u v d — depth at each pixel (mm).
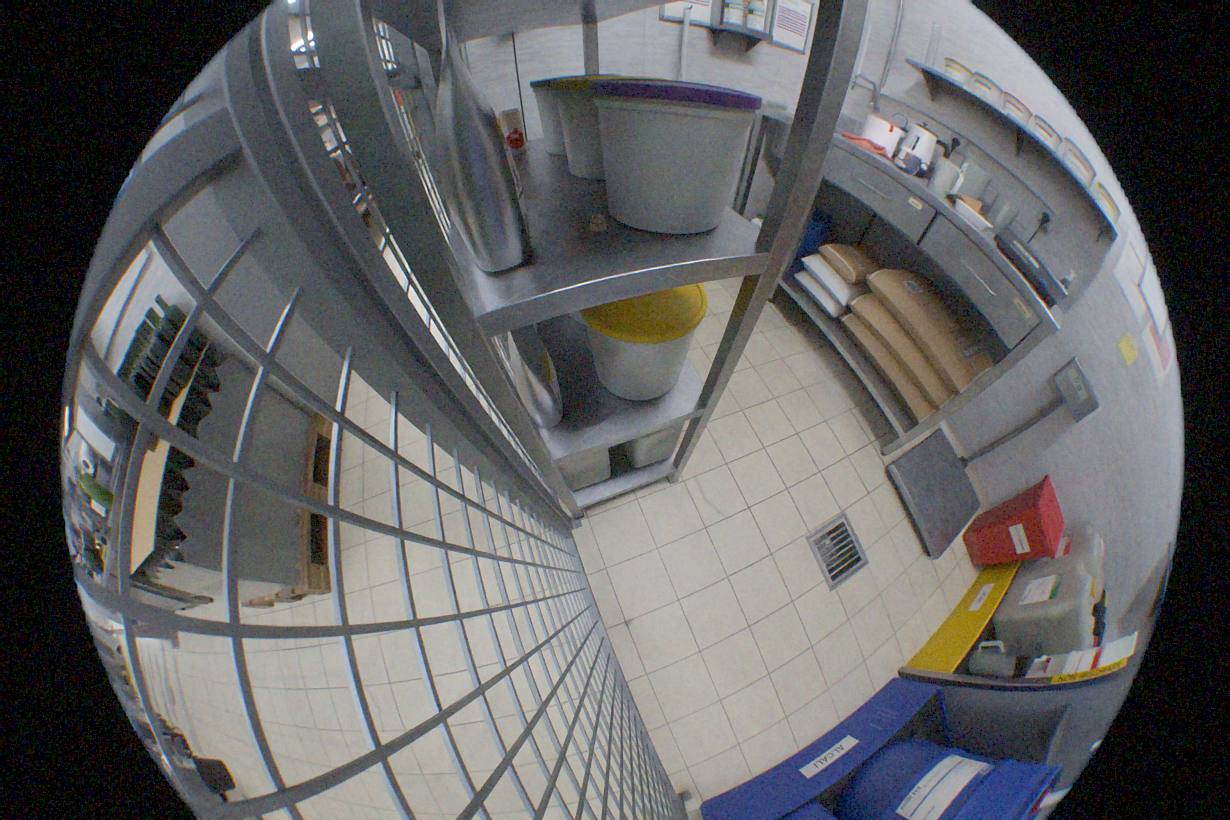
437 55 260
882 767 386
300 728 555
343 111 66
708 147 202
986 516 837
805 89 133
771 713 715
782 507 1008
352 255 124
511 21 203
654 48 604
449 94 111
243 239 57
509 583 905
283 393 851
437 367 234
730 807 517
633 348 451
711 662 801
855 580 883
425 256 172
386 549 933
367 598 850
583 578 844
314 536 932
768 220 263
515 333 383
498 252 244
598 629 761
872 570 893
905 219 613
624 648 826
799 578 900
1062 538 442
